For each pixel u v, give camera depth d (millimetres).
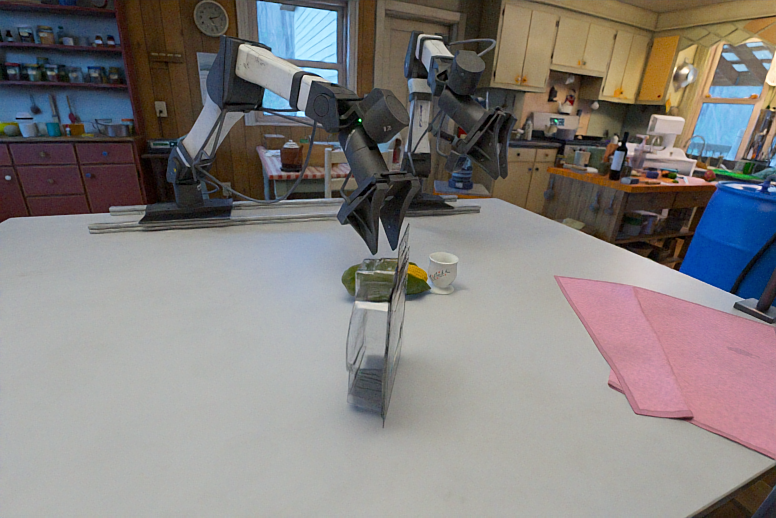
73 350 422
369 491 289
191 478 288
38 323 466
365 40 3344
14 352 410
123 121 2889
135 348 434
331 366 428
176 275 620
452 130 4028
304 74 582
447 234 912
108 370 396
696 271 1809
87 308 508
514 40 3552
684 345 504
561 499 290
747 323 571
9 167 2414
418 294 608
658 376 429
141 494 273
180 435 325
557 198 2876
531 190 4032
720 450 339
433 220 1021
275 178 2068
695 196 2665
